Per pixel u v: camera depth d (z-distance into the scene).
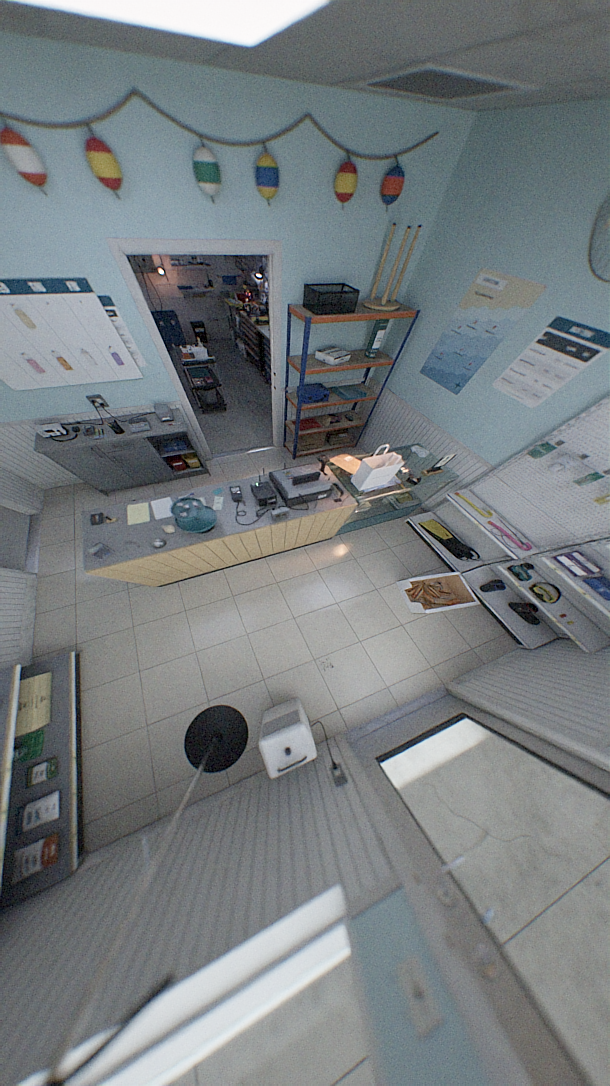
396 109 1.196
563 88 0.924
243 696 1.769
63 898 1.123
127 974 0.775
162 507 1.612
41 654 1.860
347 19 0.622
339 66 0.892
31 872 1.193
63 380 1.817
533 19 0.568
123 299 1.522
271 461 3.213
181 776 1.524
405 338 2.061
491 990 0.572
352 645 1.995
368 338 2.285
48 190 1.111
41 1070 0.622
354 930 0.703
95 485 2.532
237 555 1.987
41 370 1.709
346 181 1.293
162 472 2.667
